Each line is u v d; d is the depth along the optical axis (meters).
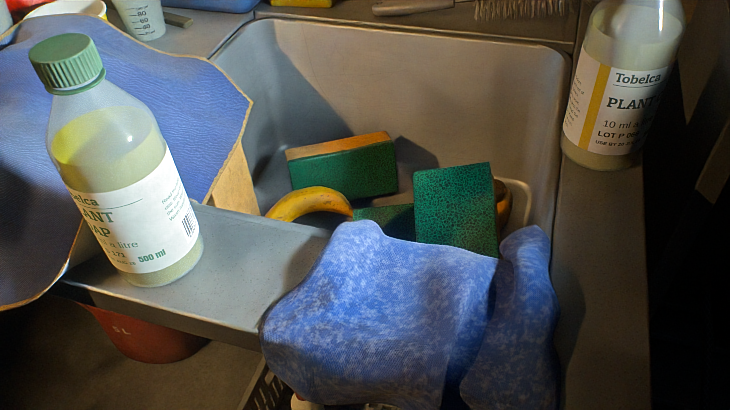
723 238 0.677
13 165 0.474
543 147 0.705
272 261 0.438
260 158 0.842
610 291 0.399
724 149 0.504
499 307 0.392
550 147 0.525
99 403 1.107
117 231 0.376
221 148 0.647
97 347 1.201
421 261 0.425
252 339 0.399
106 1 0.797
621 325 0.379
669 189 0.633
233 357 1.164
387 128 0.817
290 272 0.429
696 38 0.640
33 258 0.453
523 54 0.670
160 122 0.593
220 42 0.706
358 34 0.723
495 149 0.781
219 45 0.703
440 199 0.542
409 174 0.836
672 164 0.640
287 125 0.873
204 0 0.750
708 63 0.575
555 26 0.683
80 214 0.477
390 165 0.771
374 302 0.402
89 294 0.436
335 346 0.374
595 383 0.350
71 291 0.443
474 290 0.389
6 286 0.441
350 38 0.731
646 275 0.408
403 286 0.410
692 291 0.753
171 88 0.618
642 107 0.438
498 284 0.403
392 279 0.416
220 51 0.692
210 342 1.193
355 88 0.785
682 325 0.780
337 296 0.398
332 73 0.779
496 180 0.733
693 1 0.702
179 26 0.739
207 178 0.623
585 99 0.453
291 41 0.764
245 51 0.742
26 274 0.442
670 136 0.673
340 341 0.377
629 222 0.445
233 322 0.399
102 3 0.662
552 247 0.434
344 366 0.369
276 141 0.881
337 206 0.743
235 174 0.680
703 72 0.587
